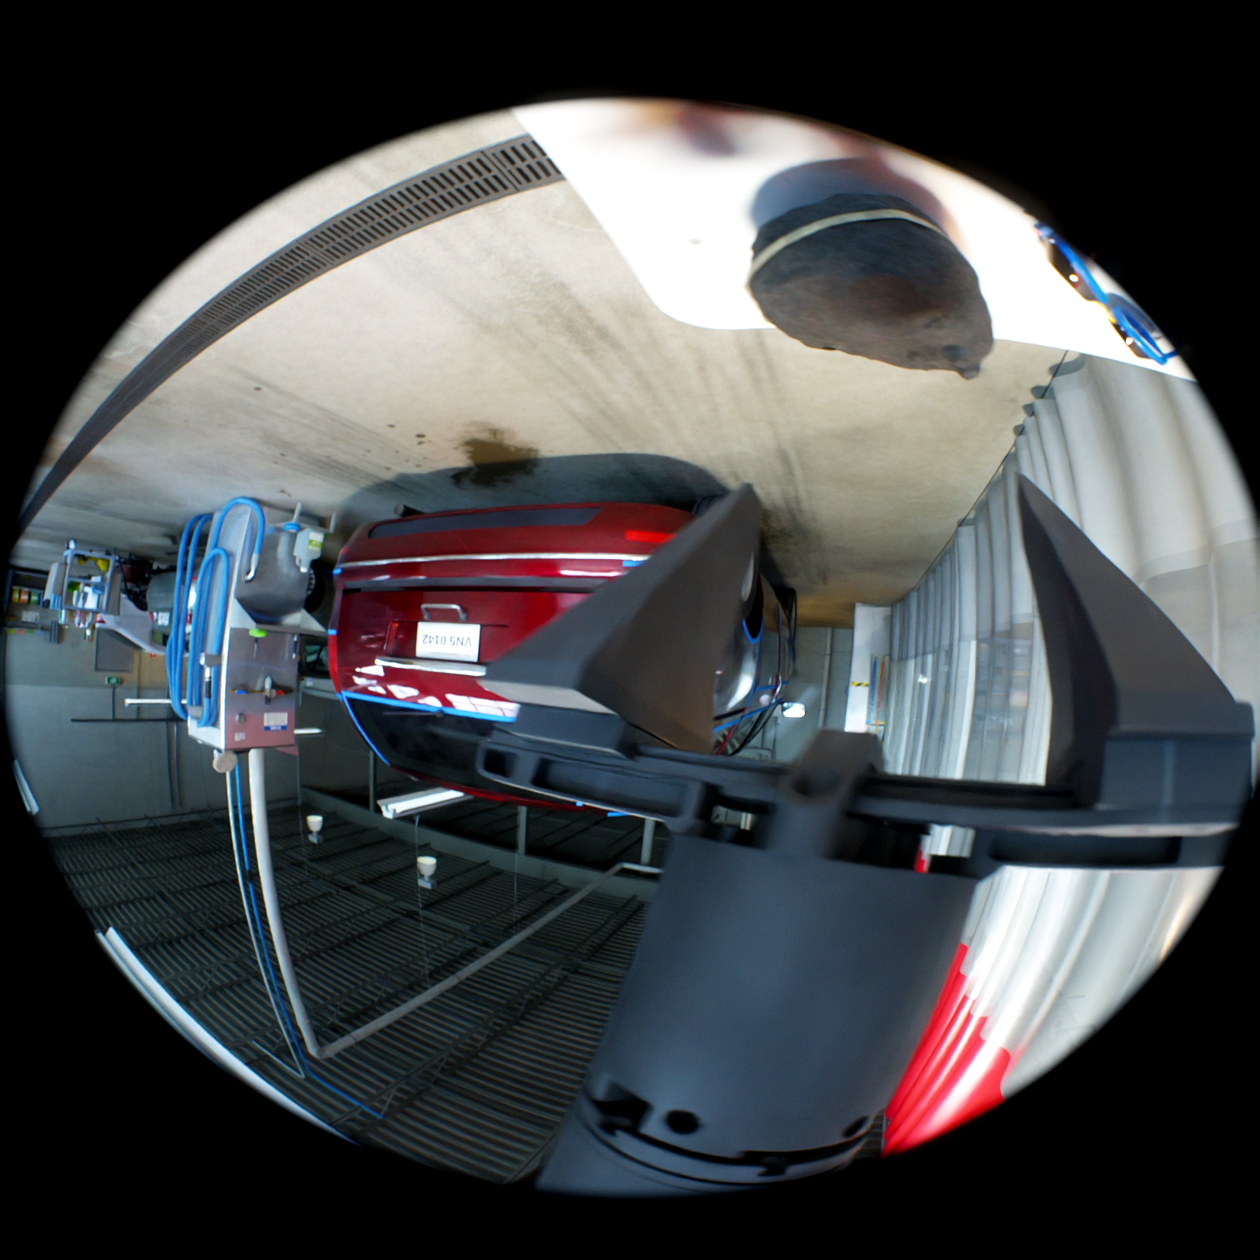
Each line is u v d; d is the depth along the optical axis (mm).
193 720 2697
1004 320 213
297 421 1753
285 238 687
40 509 2331
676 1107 53
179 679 2864
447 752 3085
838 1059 53
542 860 10243
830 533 3122
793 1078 52
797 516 2860
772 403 1598
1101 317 171
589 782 123
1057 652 87
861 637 5758
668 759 112
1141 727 50
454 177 607
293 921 6562
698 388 1552
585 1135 57
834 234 131
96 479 2008
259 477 2407
